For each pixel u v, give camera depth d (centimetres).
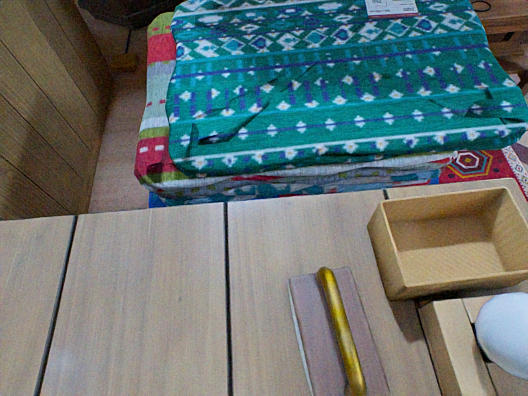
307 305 30.3
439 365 29.3
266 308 33.3
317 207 38.5
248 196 53.2
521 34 164.2
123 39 179.5
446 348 27.8
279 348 31.5
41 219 38.6
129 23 178.3
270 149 46.1
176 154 46.8
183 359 31.3
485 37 53.7
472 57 51.5
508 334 23.0
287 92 50.2
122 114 153.8
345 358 25.1
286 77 51.6
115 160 141.5
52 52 114.4
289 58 53.6
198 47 55.8
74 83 126.4
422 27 54.9
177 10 60.6
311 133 46.7
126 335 32.4
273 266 35.3
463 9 56.1
